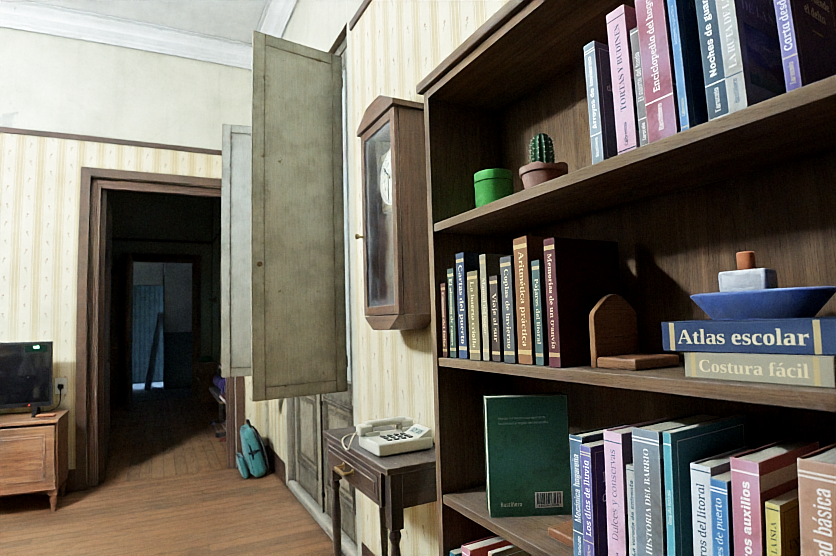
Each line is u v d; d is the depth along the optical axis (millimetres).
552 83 1144
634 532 698
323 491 2887
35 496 3328
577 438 801
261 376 2233
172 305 9556
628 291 955
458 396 1186
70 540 2618
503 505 996
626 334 846
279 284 2323
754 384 552
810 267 676
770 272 616
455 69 1105
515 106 1264
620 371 744
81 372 3532
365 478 1486
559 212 1010
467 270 1113
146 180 3853
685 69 637
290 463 3539
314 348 2399
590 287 875
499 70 1090
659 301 894
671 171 736
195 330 8287
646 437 677
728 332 595
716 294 639
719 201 795
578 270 864
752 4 591
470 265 1118
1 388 3115
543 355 879
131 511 3063
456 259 1137
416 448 1537
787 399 511
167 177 3920
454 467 1165
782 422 705
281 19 3689
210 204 8569
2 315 3344
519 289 931
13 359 3160
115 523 2866
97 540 2624
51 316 3485
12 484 2923
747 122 550
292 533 2717
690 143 615
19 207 3443
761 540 540
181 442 4961
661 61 659
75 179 3626
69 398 3494
